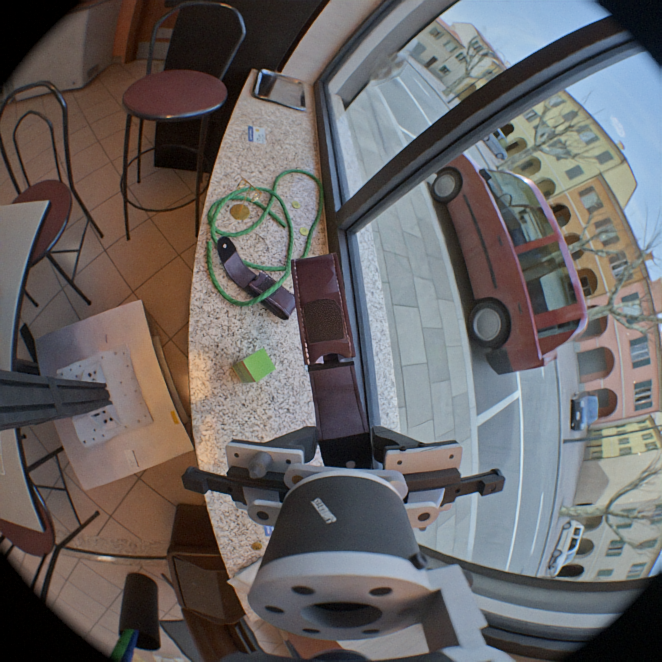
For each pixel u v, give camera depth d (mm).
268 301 470
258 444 120
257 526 345
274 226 538
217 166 488
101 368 442
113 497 583
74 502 437
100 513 504
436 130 321
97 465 363
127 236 886
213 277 426
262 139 584
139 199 972
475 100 246
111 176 870
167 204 1067
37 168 506
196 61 530
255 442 122
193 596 331
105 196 846
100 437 391
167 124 801
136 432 465
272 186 563
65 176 667
